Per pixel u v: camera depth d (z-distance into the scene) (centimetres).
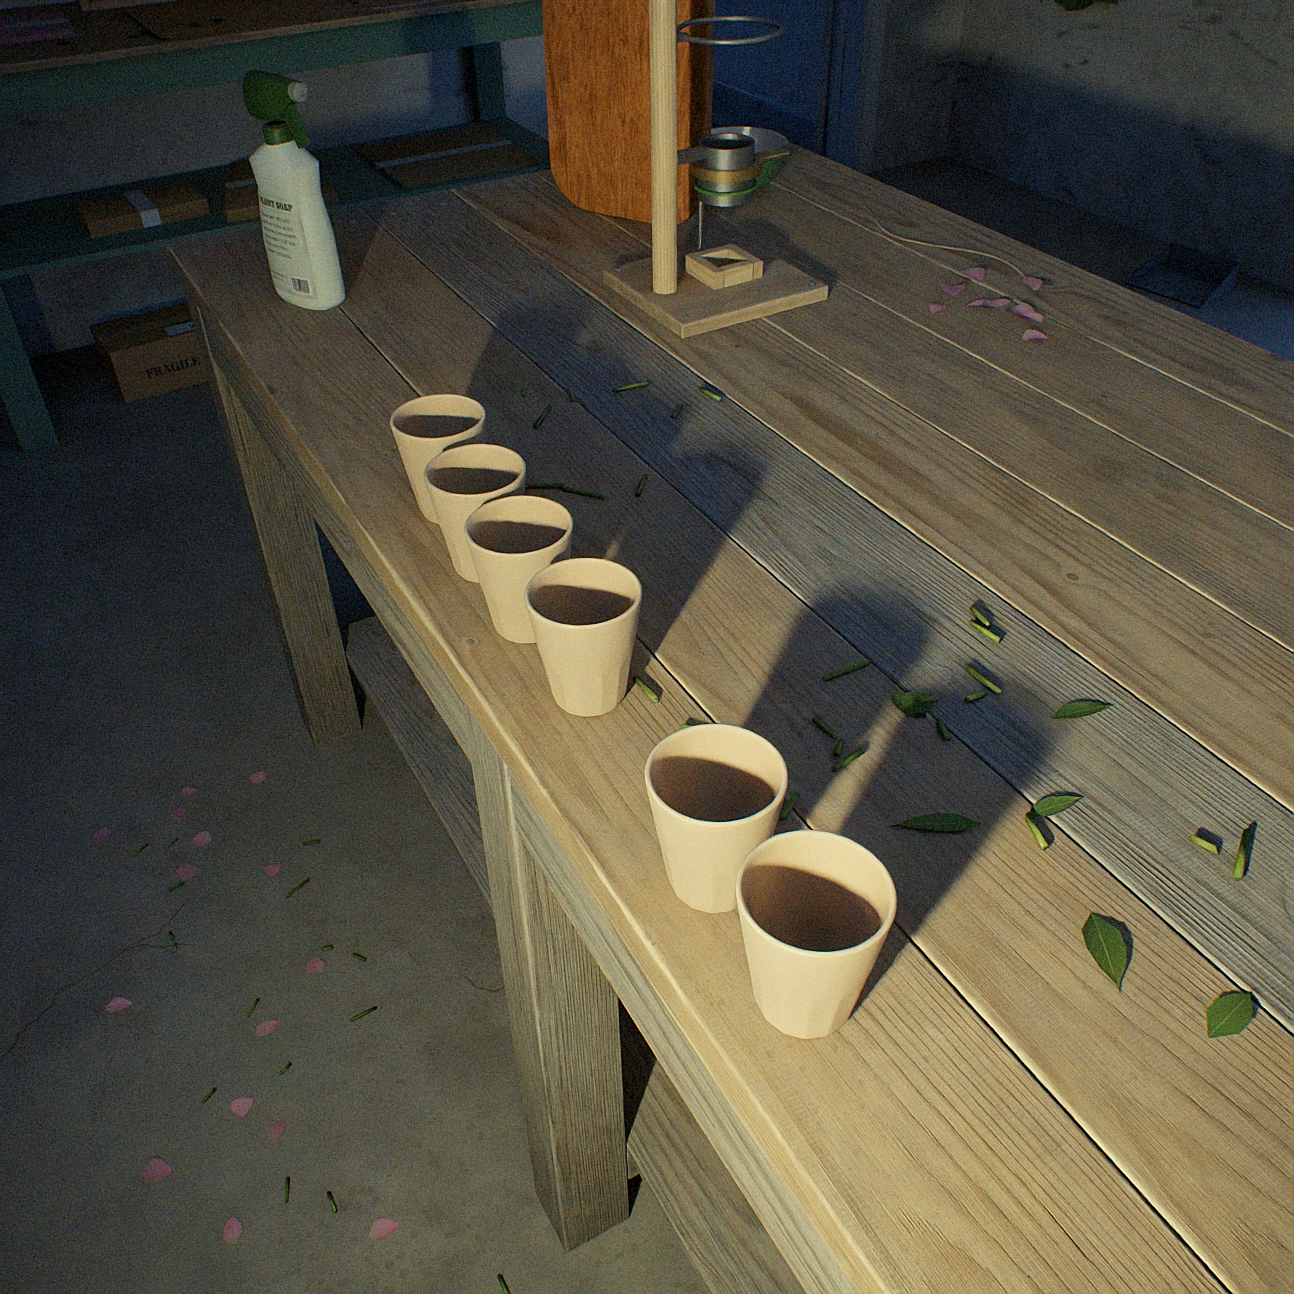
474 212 175.3
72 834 201.0
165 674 233.4
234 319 147.3
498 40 305.4
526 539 96.3
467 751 103.3
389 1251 145.5
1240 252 372.2
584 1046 120.2
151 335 322.7
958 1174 60.7
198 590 255.2
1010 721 87.0
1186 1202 59.3
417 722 194.1
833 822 79.7
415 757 187.7
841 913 67.7
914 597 99.1
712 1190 132.3
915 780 82.6
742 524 108.5
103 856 197.0
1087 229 405.3
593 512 110.8
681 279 149.1
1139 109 387.7
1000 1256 57.5
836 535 106.6
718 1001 69.2
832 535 106.7
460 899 187.7
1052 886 75.0
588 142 167.4
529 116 381.4
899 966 70.7
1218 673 90.5
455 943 181.2
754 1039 67.2
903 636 95.1
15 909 188.7
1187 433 119.0
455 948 180.4
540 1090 123.7
